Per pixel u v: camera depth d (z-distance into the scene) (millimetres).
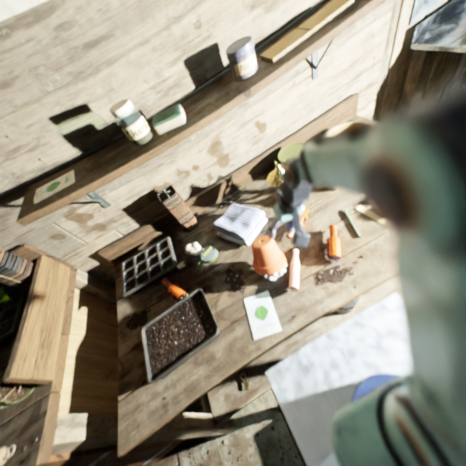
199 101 773
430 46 1064
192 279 893
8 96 675
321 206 884
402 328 558
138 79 740
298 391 553
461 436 184
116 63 703
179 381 699
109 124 781
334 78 996
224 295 803
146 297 920
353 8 717
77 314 979
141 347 803
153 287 937
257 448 1197
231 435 1255
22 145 743
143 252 1007
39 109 707
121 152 747
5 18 599
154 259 965
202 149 946
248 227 858
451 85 1390
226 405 1065
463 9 1118
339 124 1112
